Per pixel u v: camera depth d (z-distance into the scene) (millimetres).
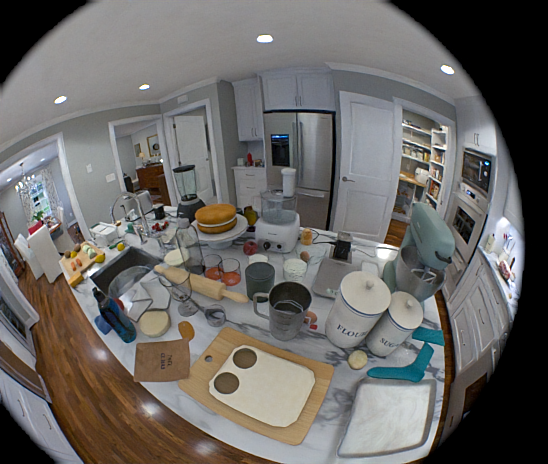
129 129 4746
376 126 1345
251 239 987
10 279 958
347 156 1689
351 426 221
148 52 807
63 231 2700
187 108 2426
